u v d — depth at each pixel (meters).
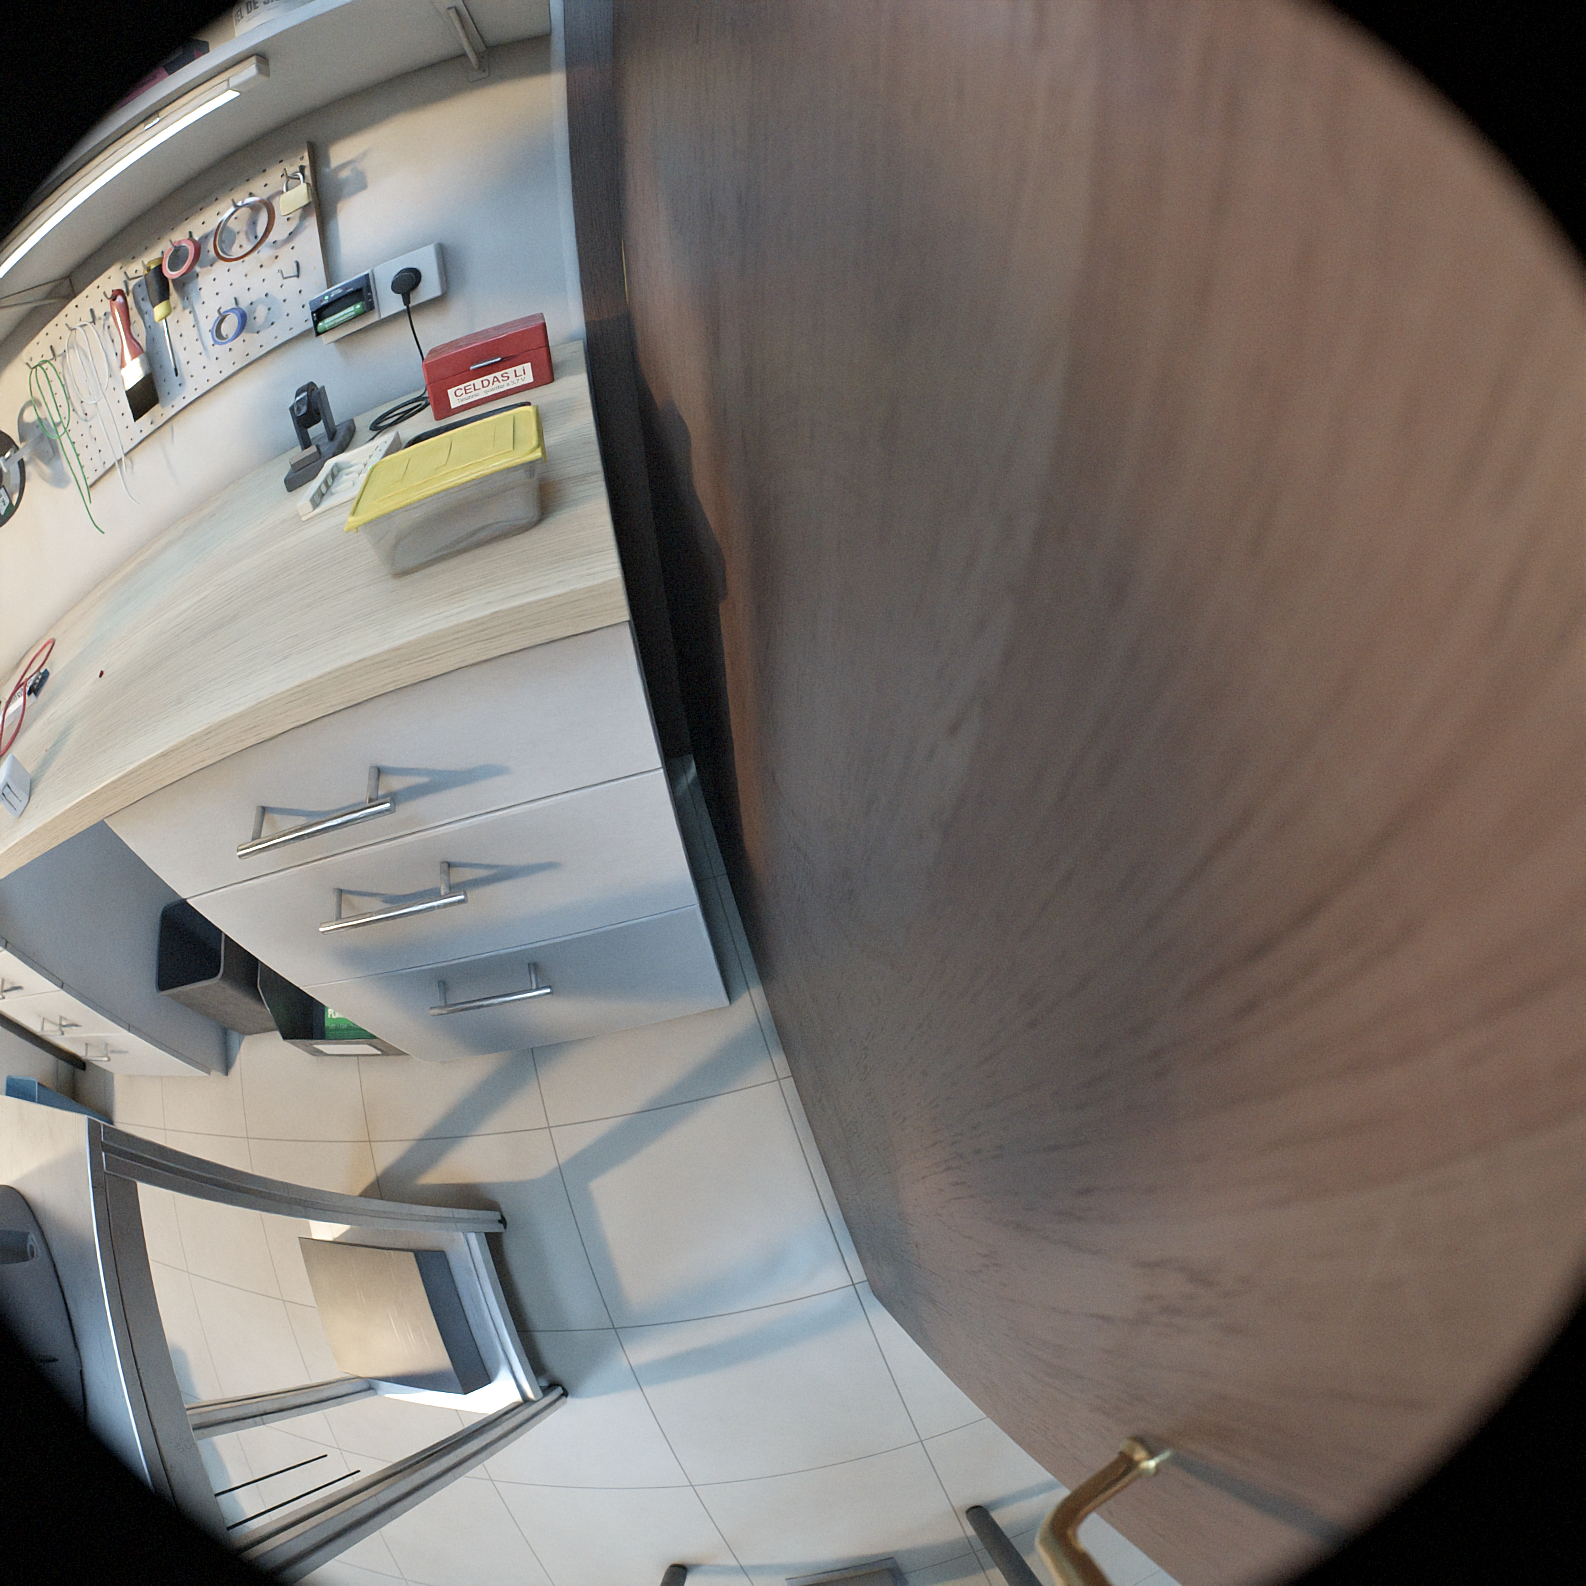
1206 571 0.061
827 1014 0.441
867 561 0.167
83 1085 0.710
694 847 1.279
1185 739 0.073
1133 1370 0.084
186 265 0.241
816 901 0.371
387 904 0.554
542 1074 1.007
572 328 0.657
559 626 0.350
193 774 0.340
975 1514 0.403
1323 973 0.052
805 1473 0.529
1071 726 0.100
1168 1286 0.078
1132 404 0.061
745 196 0.152
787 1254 0.830
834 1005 0.402
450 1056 0.935
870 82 0.063
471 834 0.515
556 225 0.517
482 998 0.697
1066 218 0.052
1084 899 0.106
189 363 0.376
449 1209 0.672
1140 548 0.071
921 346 0.103
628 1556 0.346
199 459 0.513
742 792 0.603
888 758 0.193
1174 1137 0.083
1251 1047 0.065
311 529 0.420
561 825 0.543
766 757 0.416
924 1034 0.222
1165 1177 0.085
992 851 0.140
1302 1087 0.054
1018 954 0.137
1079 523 0.082
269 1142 0.826
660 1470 0.521
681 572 0.670
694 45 0.118
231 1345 0.444
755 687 0.391
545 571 0.344
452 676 0.387
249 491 0.532
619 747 0.492
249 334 0.409
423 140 0.320
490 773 0.468
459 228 0.464
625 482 0.876
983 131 0.052
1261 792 0.061
